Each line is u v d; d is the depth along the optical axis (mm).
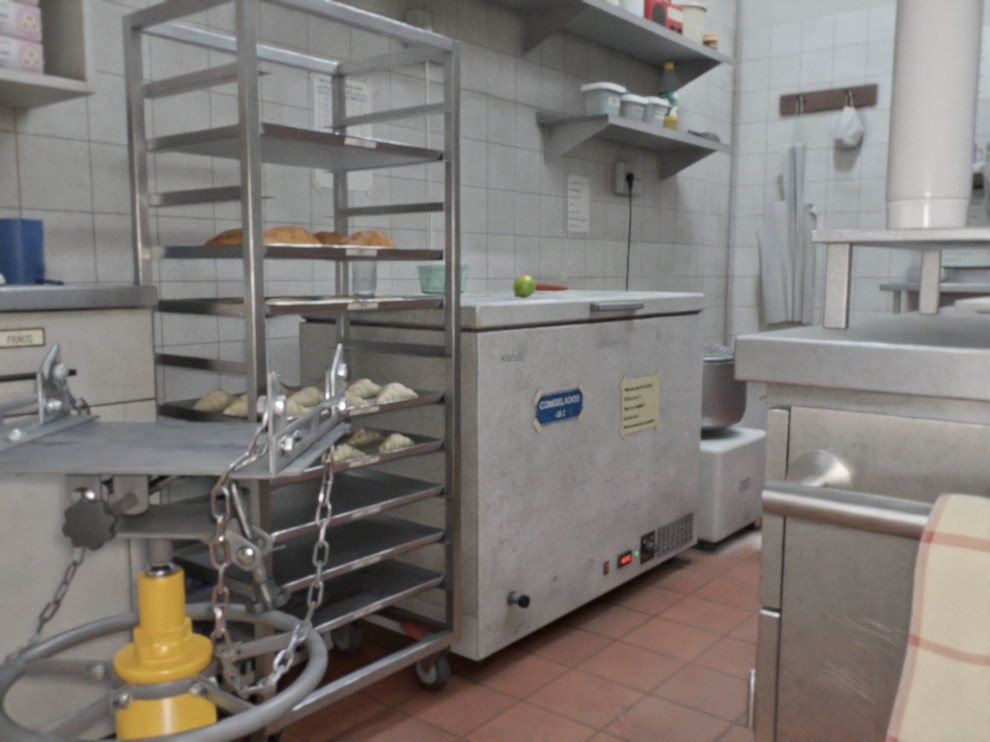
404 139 2606
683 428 2673
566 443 2173
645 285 3807
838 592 670
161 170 2011
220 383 2177
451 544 1892
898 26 774
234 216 2171
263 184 2230
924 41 751
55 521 1469
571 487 2207
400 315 2014
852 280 4084
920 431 623
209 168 2106
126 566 1575
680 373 2628
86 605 1523
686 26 3454
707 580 2647
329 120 2378
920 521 557
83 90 1599
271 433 752
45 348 1426
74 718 819
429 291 2284
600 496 2321
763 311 4364
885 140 3939
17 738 785
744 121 4335
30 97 1654
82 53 1602
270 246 1478
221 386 2180
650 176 3767
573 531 2231
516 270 3082
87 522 763
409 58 1838
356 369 2124
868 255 4030
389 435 1837
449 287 1827
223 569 774
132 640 1596
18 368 1396
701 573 2708
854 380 629
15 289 1364
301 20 2282
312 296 1967
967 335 699
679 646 2182
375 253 1669
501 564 2002
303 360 2246
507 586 2027
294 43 2270
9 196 1760
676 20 3360
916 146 762
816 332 727
